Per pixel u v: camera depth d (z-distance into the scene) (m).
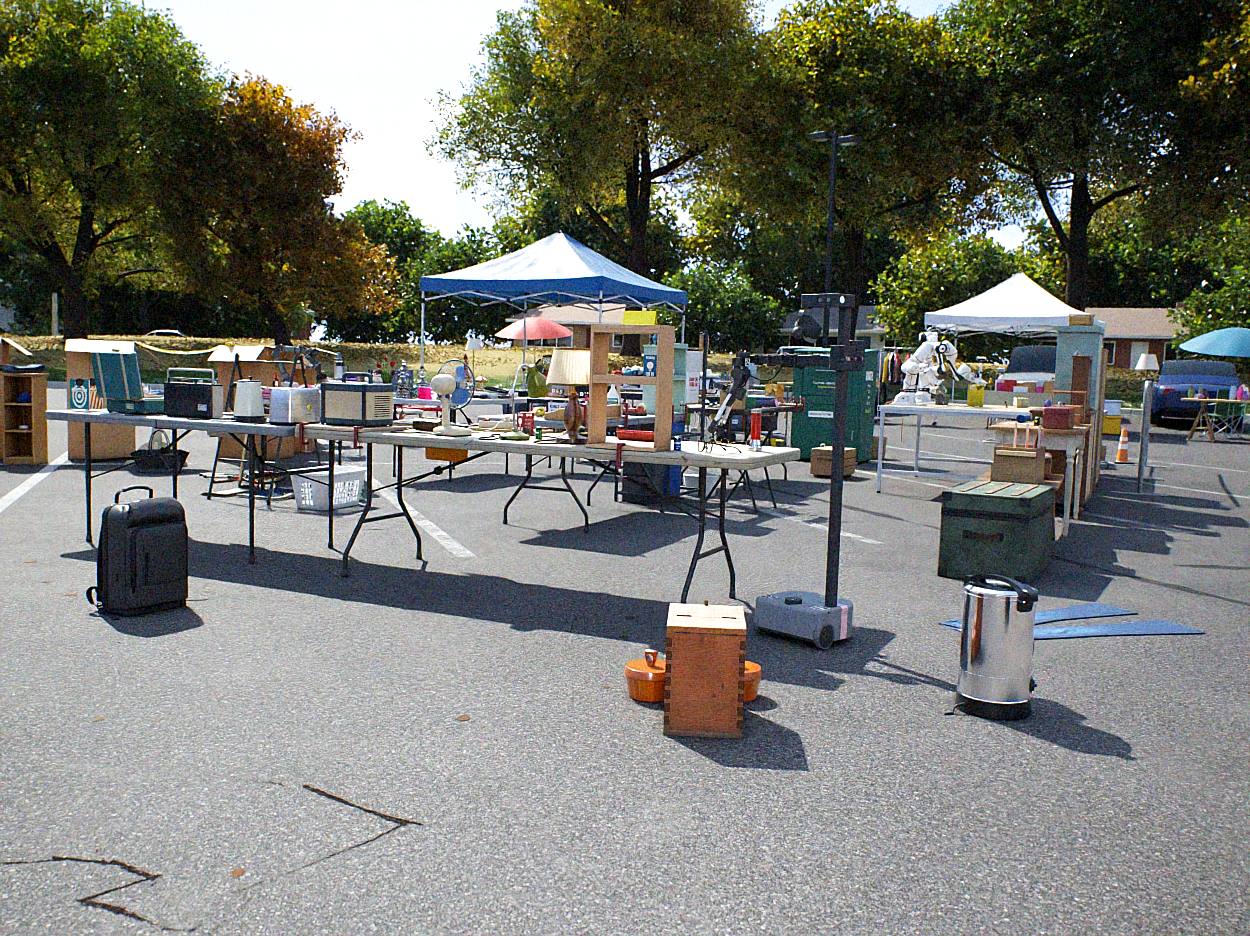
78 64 36.721
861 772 3.103
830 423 13.310
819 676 4.061
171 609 4.790
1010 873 2.503
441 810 2.753
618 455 4.819
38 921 2.163
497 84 42.020
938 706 3.741
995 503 5.965
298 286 40.772
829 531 4.483
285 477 9.998
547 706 3.608
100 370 6.274
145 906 2.234
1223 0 36.641
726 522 7.997
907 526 8.083
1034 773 3.138
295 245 41.752
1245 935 2.256
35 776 2.889
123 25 37.435
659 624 4.795
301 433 5.568
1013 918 2.296
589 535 7.198
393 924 2.193
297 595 5.144
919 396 11.339
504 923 2.211
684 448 5.018
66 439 13.326
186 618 4.638
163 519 4.734
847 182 37.917
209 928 2.156
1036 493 6.125
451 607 4.996
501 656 4.198
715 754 3.211
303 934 2.145
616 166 44.591
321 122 41.898
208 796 2.794
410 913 2.239
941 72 38.512
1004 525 5.949
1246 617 5.313
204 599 4.988
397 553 6.322
